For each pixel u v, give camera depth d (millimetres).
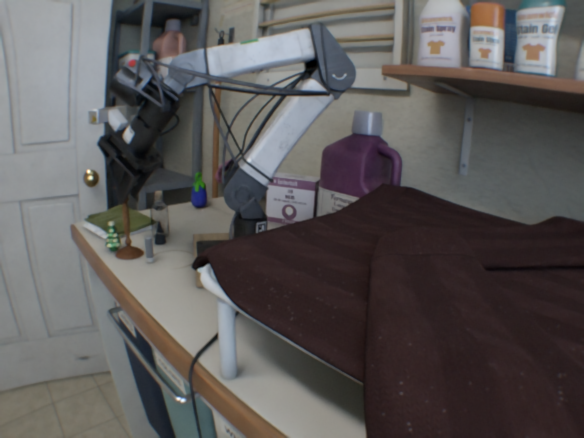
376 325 233
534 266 368
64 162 1124
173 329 433
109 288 566
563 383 151
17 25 900
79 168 1164
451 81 504
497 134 646
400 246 363
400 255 349
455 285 295
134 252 636
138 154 559
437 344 203
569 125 533
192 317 466
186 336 423
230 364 349
